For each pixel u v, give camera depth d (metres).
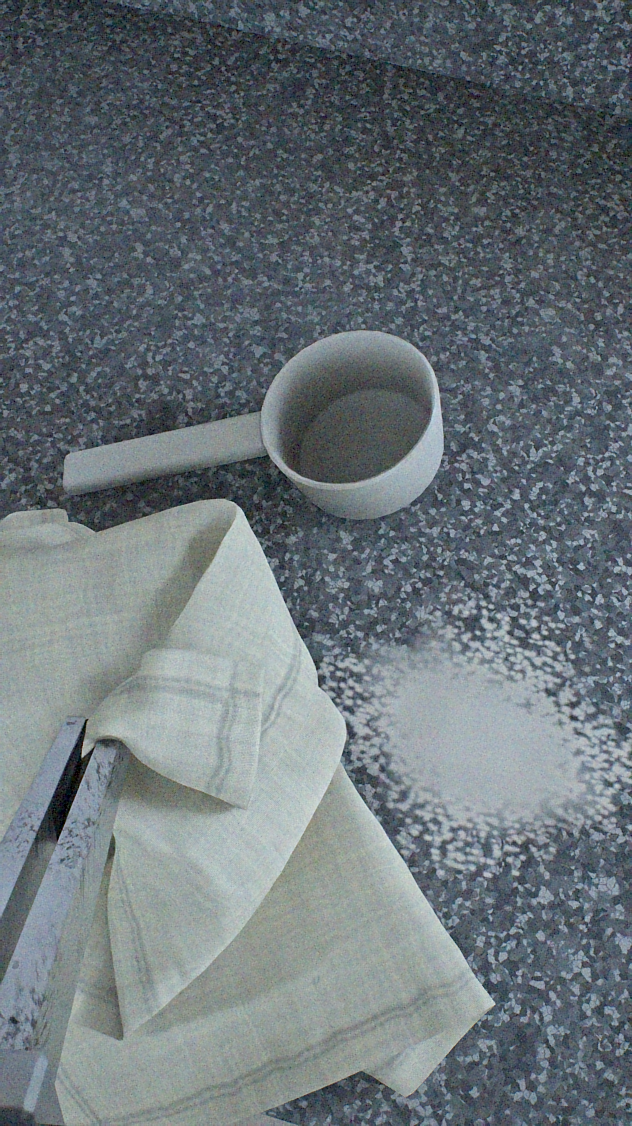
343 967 0.267
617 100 0.391
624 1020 0.274
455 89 0.404
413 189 0.384
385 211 0.379
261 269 0.368
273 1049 0.263
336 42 0.404
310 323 0.359
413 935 0.268
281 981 0.266
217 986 0.269
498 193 0.384
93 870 0.213
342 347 0.318
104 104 0.398
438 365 0.354
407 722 0.304
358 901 0.272
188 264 0.368
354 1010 0.263
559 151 0.392
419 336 0.358
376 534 0.328
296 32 0.405
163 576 0.260
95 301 0.361
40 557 0.264
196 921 0.256
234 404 0.346
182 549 0.264
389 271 0.369
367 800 0.296
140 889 0.261
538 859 0.290
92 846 0.211
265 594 0.267
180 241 0.372
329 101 0.400
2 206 0.377
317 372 0.325
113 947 0.266
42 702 0.252
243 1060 0.264
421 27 0.386
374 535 0.328
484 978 0.278
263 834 0.258
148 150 0.389
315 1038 0.261
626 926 0.284
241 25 0.410
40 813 0.215
